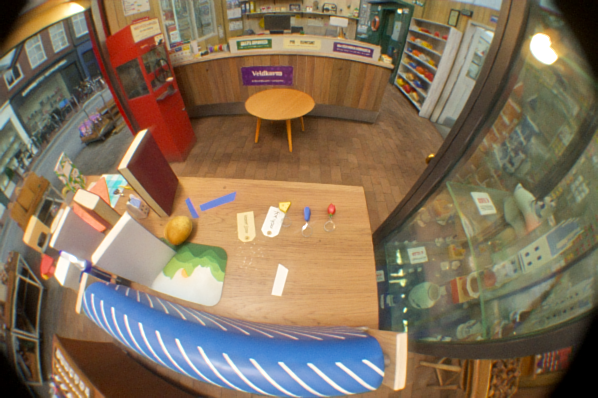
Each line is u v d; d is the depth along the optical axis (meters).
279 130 2.193
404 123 2.488
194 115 2.345
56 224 0.342
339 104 2.144
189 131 1.892
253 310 0.353
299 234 0.463
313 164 1.864
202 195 0.527
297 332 0.241
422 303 0.568
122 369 0.460
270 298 0.371
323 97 2.088
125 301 0.190
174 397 0.489
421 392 0.613
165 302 0.297
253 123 2.289
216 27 2.424
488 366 0.251
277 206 0.509
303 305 0.363
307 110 1.645
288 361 0.162
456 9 1.075
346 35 2.770
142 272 0.323
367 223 0.481
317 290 0.382
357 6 2.190
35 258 0.837
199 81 1.912
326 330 0.264
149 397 0.373
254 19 2.590
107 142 2.289
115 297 0.188
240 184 0.552
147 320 0.174
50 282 0.782
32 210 0.661
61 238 0.232
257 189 0.542
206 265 0.404
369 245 0.444
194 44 1.753
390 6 2.945
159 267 0.373
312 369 0.152
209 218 0.482
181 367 0.140
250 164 1.849
